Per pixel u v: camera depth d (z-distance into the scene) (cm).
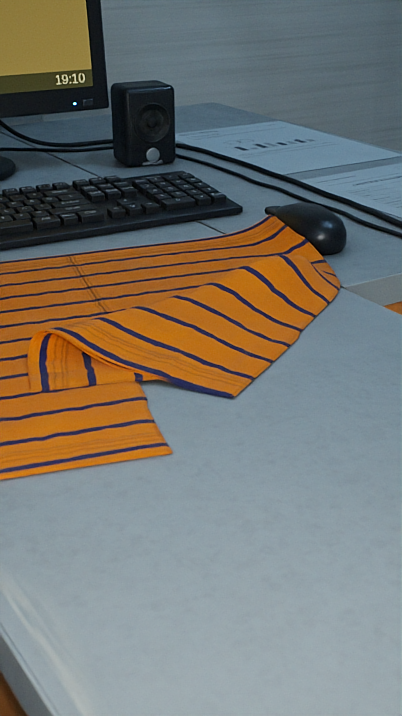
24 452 57.8
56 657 42.0
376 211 103.7
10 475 55.4
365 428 60.6
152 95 122.5
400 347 72.1
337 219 92.2
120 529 50.8
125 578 47.0
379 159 128.4
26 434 59.8
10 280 85.6
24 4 115.0
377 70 195.3
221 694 39.9
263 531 50.5
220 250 92.9
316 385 66.3
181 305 74.0
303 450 58.2
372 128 199.8
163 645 42.6
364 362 69.7
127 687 40.3
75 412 62.4
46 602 45.4
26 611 44.8
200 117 157.5
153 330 71.0
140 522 51.3
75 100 121.1
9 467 56.2
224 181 118.6
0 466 56.3
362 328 75.5
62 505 52.9
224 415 62.4
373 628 43.5
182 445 58.9
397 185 115.8
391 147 204.3
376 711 38.9
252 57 179.0
